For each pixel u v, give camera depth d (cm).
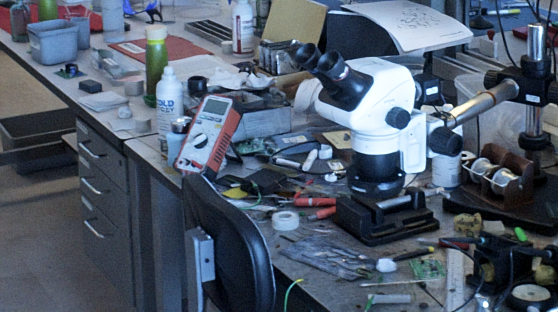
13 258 409.3
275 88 293.9
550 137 282.7
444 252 228.6
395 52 310.7
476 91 297.0
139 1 435.2
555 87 248.3
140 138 293.4
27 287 388.1
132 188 305.0
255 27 391.3
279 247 231.5
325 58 205.6
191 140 265.9
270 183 256.0
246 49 361.5
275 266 223.8
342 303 209.0
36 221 439.6
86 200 339.4
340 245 232.1
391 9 319.5
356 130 215.0
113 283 327.4
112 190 317.4
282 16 352.3
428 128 222.8
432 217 241.6
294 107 307.5
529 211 241.0
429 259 224.2
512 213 240.1
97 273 397.5
